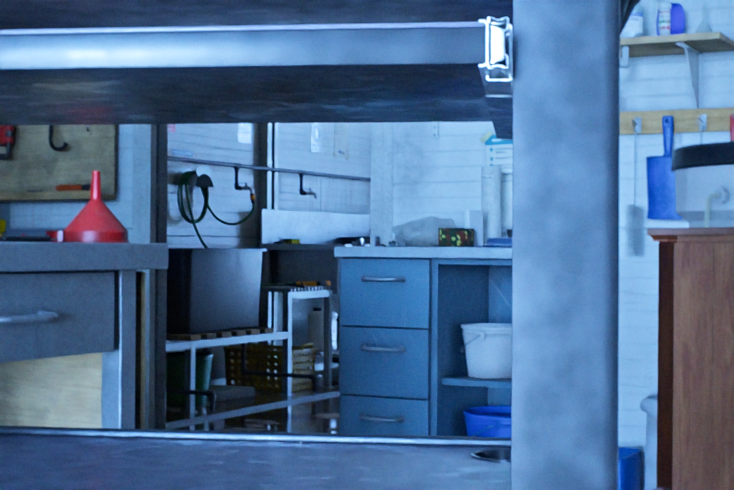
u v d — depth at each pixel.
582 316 0.657
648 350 3.938
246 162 8.325
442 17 1.081
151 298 4.850
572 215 0.658
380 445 1.223
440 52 0.628
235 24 1.121
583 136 0.658
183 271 6.792
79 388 2.133
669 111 3.896
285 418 6.552
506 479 1.047
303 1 1.014
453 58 0.627
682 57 3.897
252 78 0.685
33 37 0.653
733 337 2.457
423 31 0.629
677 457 2.590
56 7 1.043
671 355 2.609
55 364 2.158
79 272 1.923
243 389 7.466
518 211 0.662
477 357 3.856
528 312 0.661
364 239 4.013
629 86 3.973
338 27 0.634
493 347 3.835
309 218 8.845
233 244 8.199
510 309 4.137
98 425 2.114
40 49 0.652
